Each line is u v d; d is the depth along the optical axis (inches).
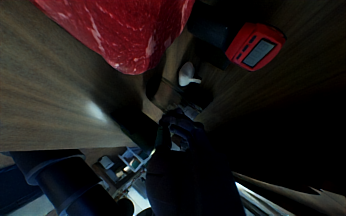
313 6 5.13
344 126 5.85
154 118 13.09
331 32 5.35
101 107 4.79
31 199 24.51
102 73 3.74
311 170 5.71
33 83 2.49
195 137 2.81
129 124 5.52
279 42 3.91
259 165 8.73
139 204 172.62
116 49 3.03
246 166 9.83
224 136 19.40
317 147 6.23
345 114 6.20
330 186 3.10
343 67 5.94
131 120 5.78
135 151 106.13
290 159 7.03
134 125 5.61
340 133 5.78
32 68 2.32
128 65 3.73
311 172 5.65
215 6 6.77
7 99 2.32
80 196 9.01
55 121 3.53
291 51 6.82
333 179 4.82
